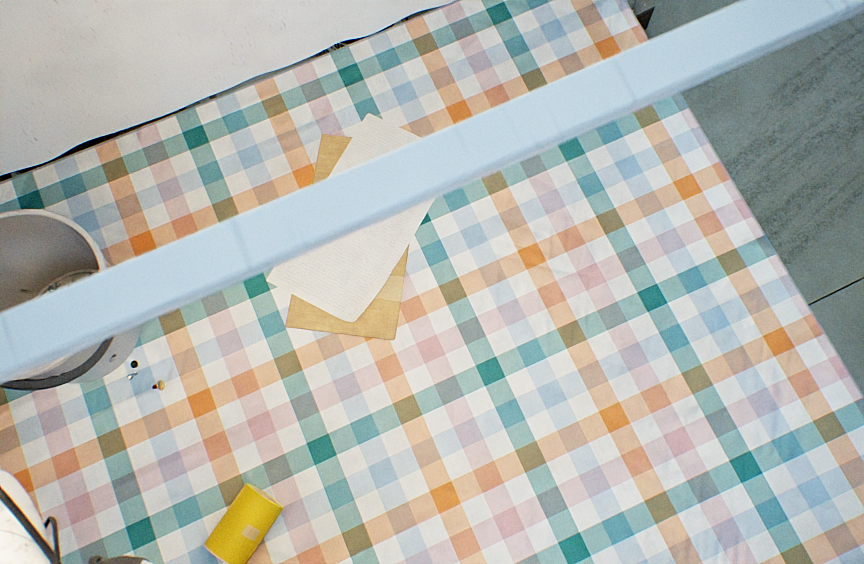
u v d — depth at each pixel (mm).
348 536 1432
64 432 1492
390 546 1426
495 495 1447
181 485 1462
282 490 1456
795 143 2543
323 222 510
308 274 1561
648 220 1585
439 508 1442
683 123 1641
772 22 543
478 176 528
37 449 1484
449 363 1514
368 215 511
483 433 1477
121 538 1439
